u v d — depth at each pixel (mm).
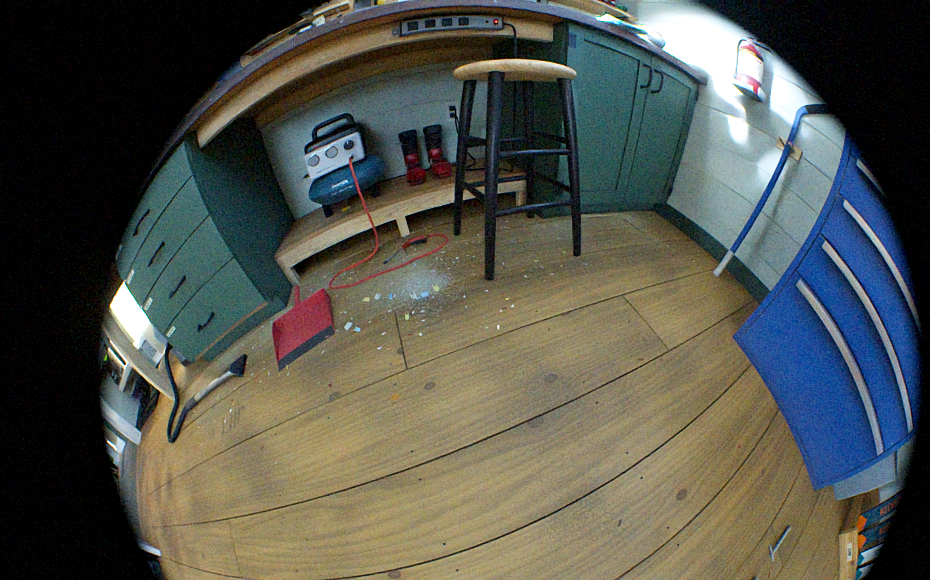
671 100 464
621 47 264
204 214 215
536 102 563
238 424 465
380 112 624
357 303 700
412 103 652
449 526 398
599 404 525
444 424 503
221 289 421
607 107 509
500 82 298
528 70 268
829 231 168
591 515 407
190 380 535
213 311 439
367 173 653
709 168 661
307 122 464
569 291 708
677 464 447
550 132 614
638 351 599
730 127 412
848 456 195
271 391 531
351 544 358
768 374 520
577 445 480
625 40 232
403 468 452
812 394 356
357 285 749
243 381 547
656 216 1076
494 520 406
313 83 292
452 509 415
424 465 458
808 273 290
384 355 593
